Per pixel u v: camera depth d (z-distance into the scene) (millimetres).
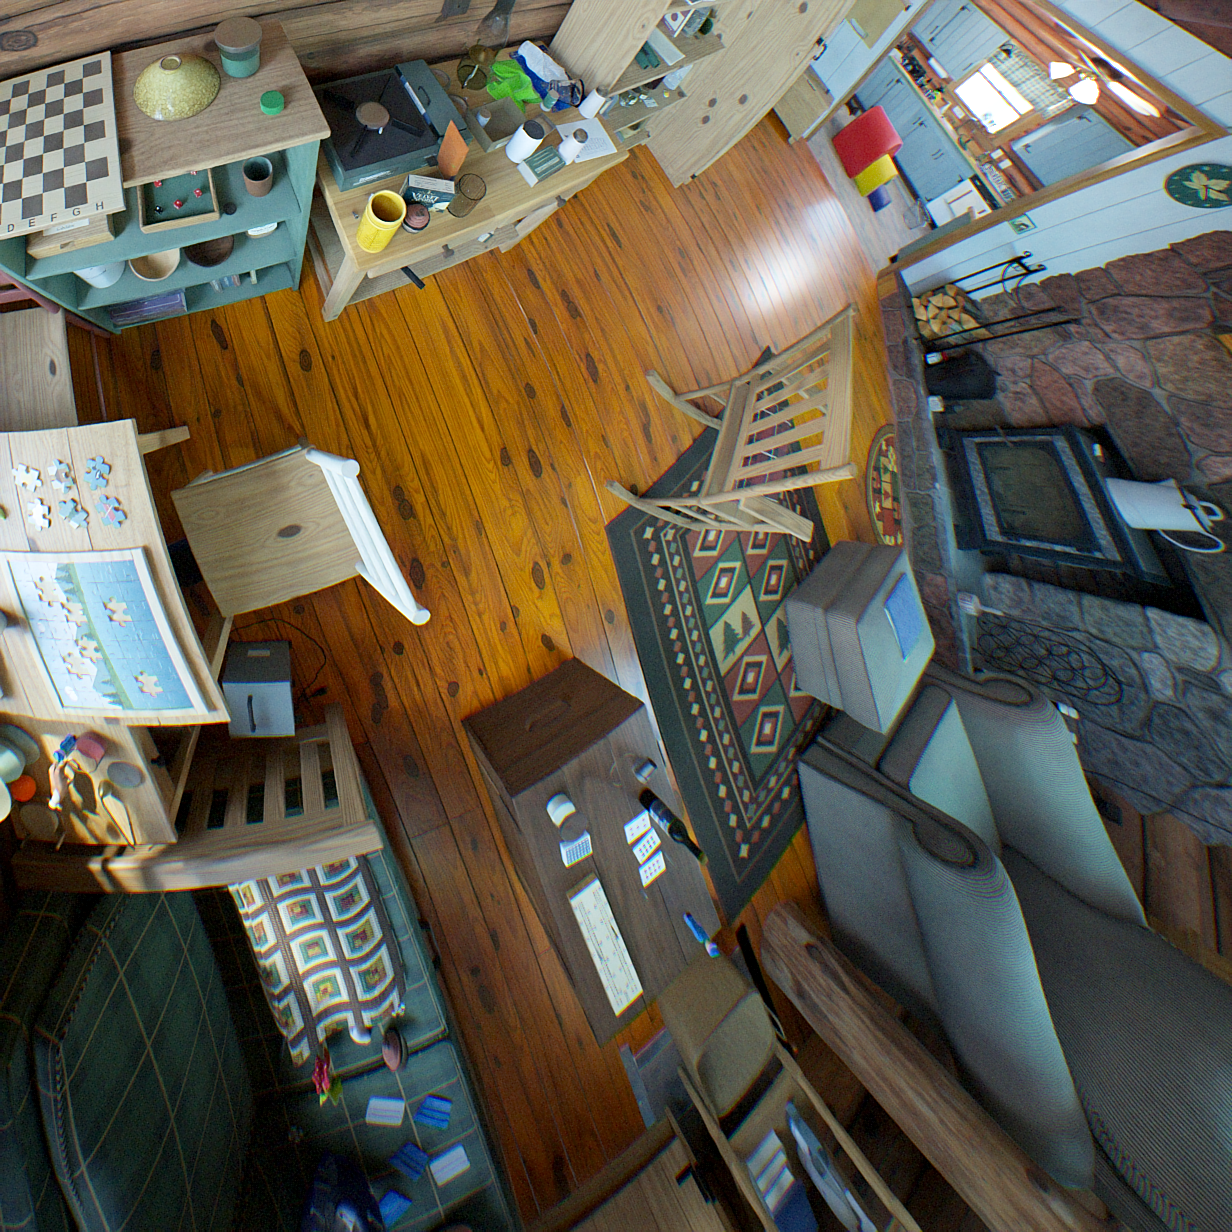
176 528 1051
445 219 910
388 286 1415
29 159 681
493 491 1067
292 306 1554
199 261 1225
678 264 1488
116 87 794
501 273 1582
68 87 780
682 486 839
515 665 547
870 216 1244
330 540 746
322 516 788
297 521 782
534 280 1549
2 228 602
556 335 1397
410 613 405
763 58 1094
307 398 1343
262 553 729
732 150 1852
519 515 987
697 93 1524
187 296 1497
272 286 1517
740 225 1540
